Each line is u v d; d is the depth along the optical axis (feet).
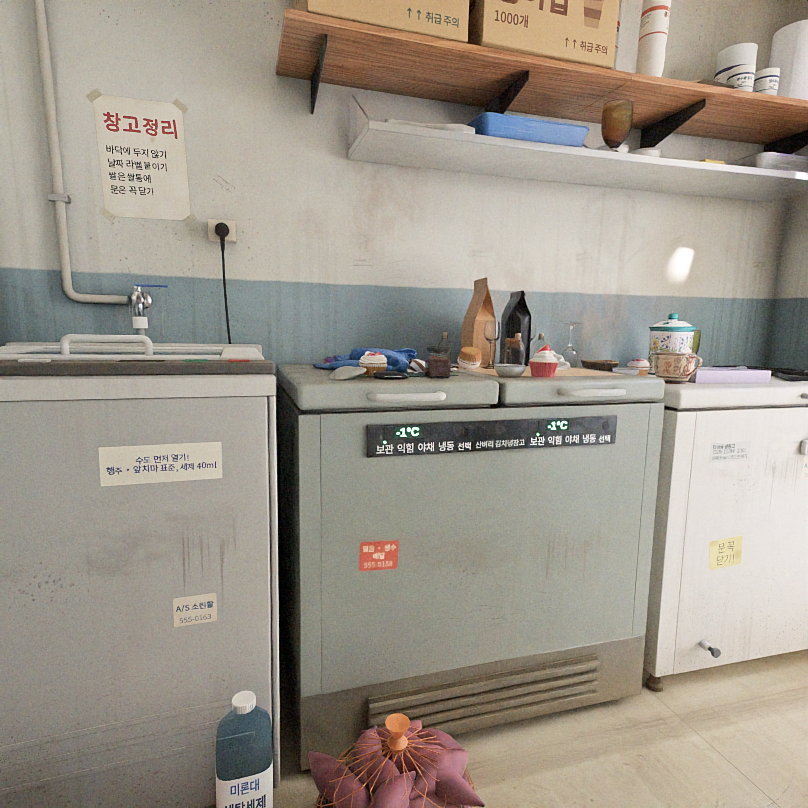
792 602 5.110
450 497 3.887
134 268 4.847
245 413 3.271
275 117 5.012
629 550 4.453
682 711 4.674
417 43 4.365
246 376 3.246
